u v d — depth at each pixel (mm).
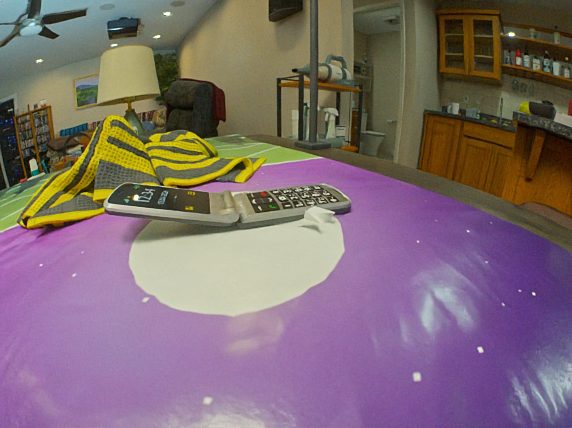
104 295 105
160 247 153
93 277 117
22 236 151
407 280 122
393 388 66
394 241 161
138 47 692
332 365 79
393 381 69
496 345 71
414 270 130
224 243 160
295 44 1502
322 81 1116
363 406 62
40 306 85
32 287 96
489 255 135
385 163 392
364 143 4055
